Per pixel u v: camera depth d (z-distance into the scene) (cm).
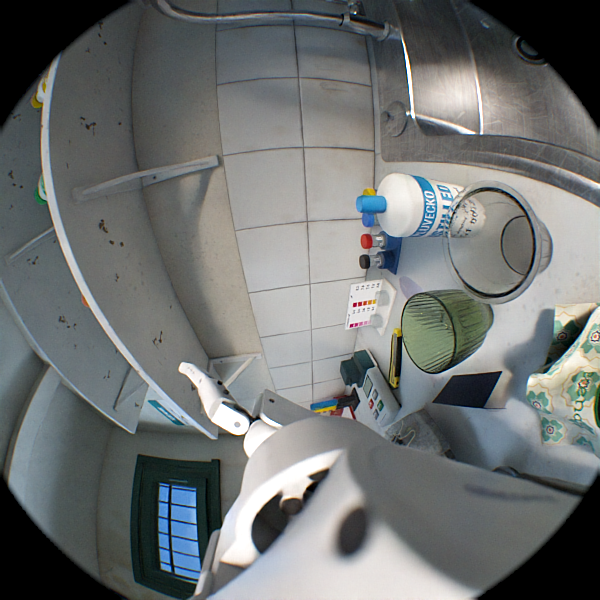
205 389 11.1
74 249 13.3
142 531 32.8
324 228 39.4
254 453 6.6
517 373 11.7
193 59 14.3
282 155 29.7
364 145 30.1
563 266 6.3
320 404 64.3
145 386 57.2
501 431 12.1
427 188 12.9
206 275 41.3
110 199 19.0
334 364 67.4
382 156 28.9
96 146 12.7
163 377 30.6
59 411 44.7
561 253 6.3
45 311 20.7
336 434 5.7
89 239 15.8
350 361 51.7
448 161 16.1
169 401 31.4
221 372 61.2
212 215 34.3
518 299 11.9
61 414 45.3
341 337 59.6
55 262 24.1
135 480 58.1
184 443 86.8
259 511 5.3
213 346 53.8
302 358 62.2
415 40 8.3
